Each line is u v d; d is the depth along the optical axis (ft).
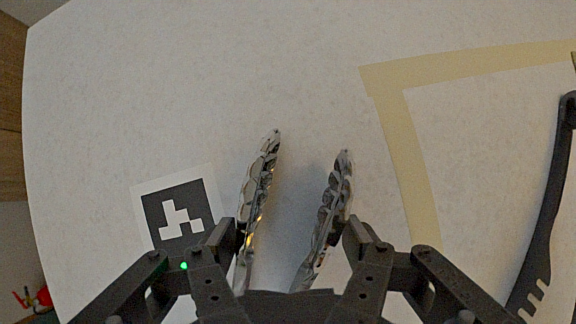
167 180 0.586
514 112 0.562
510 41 0.576
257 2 0.609
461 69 0.576
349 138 0.576
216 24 0.609
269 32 0.601
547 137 0.552
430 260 0.275
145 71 0.609
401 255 0.324
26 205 3.018
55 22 0.646
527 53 0.570
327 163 0.574
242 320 0.175
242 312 0.184
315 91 0.586
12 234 2.615
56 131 0.613
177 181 0.585
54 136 0.612
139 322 0.228
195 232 0.575
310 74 0.590
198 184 0.582
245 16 0.607
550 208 0.529
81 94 0.616
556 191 0.531
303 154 0.578
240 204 0.392
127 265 0.577
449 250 0.548
